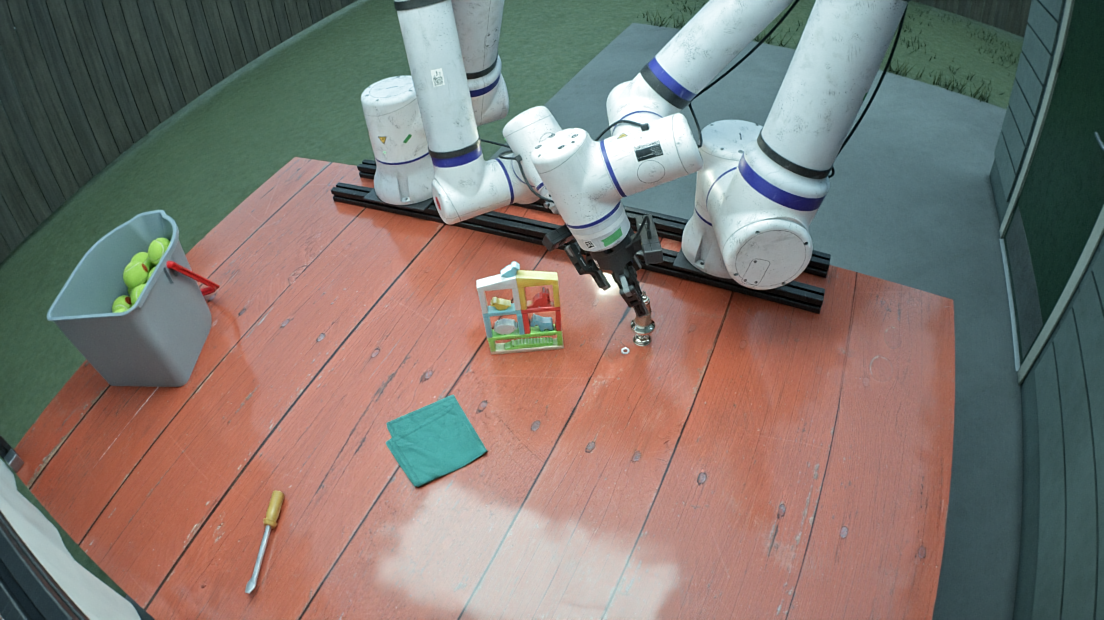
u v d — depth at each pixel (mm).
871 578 874
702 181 1203
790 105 903
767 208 1000
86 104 3446
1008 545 1571
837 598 861
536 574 944
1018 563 1519
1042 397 1725
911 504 955
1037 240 2091
